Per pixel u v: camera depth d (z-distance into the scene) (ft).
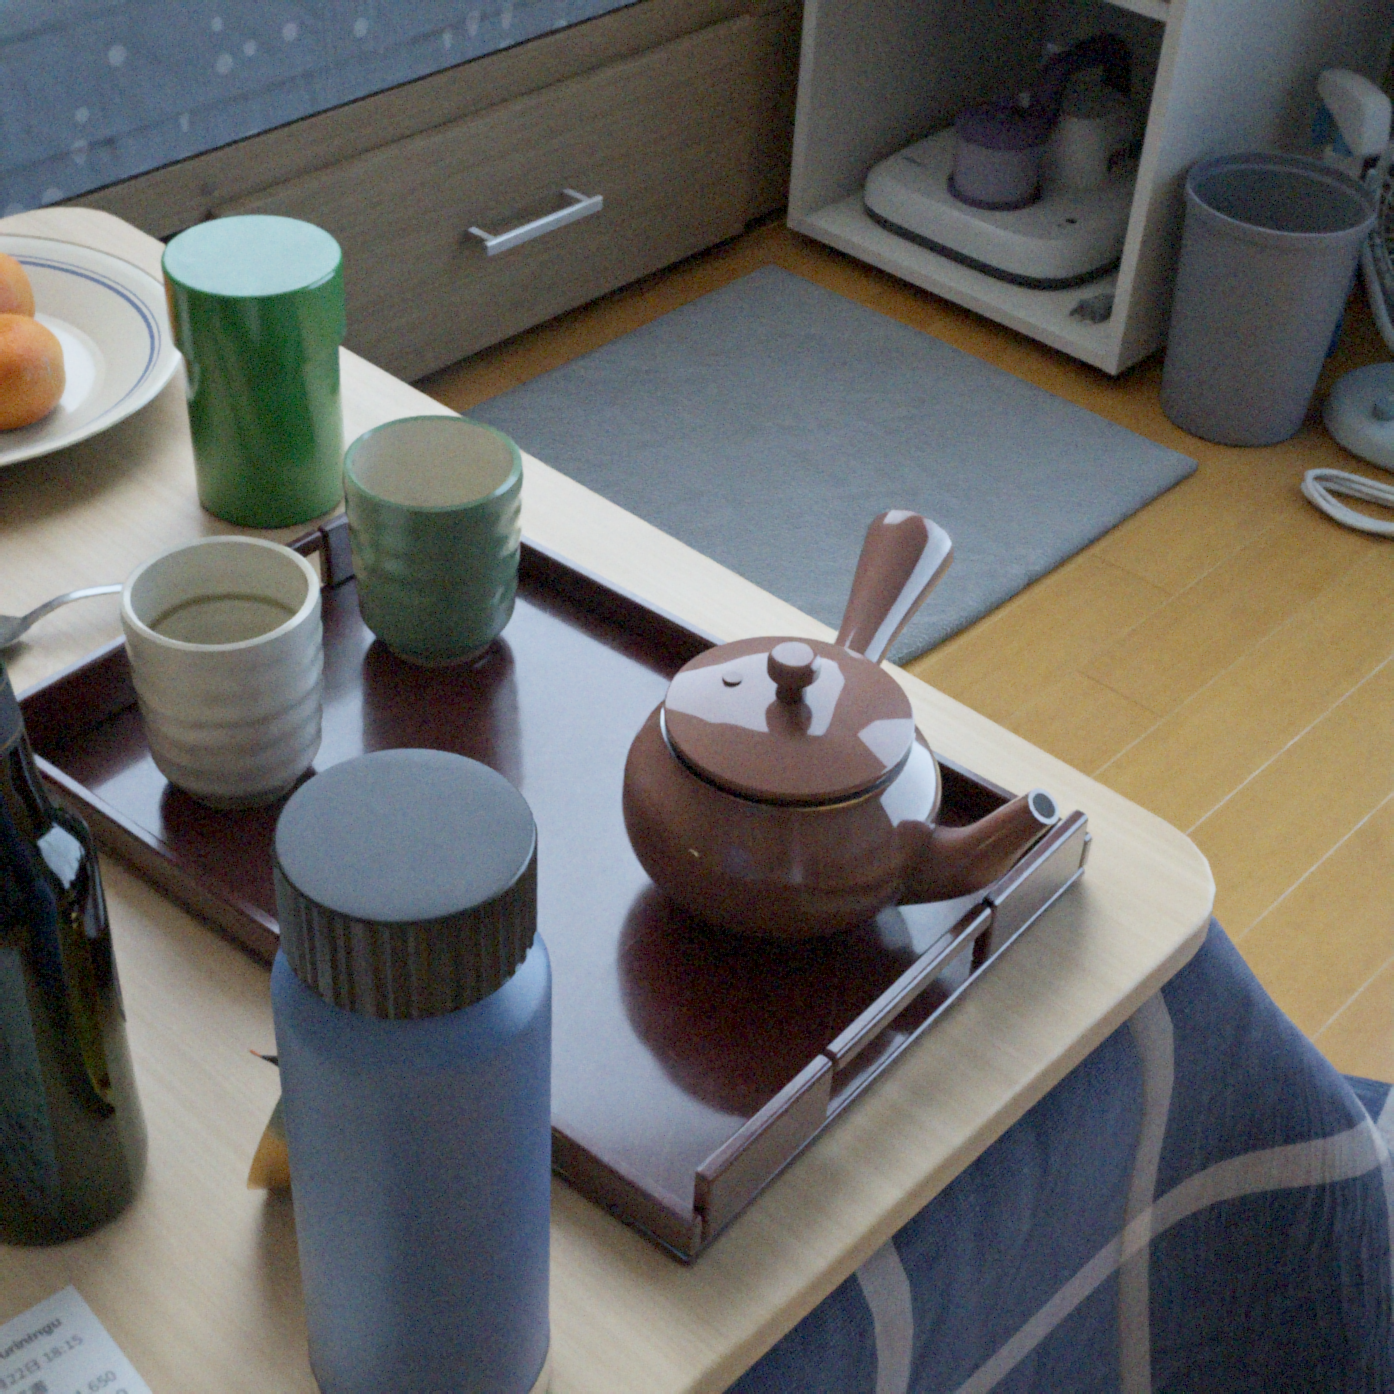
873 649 2.542
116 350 3.340
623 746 2.673
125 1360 1.978
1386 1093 3.858
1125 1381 2.766
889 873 2.290
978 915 2.326
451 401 5.777
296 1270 2.067
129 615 2.388
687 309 6.181
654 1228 2.086
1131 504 5.482
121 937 2.403
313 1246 1.747
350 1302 1.753
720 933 2.390
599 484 5.441
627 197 6.041
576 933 2.414
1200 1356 2.825
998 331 6.222
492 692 2.745
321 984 1.548
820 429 5.699
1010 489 5.511
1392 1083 4.018
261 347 2.843
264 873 2.466
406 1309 1.738
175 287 2.826
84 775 2.584
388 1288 1.723
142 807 2.544
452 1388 1.815
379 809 1.572
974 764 2.709
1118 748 4.755
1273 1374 2.850
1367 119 5.703
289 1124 1.682
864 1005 2.348
